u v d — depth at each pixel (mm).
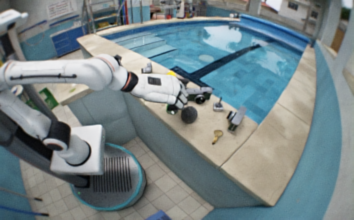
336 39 2109
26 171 958
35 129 341
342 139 213
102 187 834
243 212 463
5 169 656
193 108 550
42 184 913
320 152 308
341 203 72
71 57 3170
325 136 338
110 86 352
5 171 638
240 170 428
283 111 639
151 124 850
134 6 4058
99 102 901
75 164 537
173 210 935
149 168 1226
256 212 371
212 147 500
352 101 228
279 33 2941
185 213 914
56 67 251
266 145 496
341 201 77
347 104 261
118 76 327
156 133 875
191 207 955
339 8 691
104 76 290
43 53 3062
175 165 983
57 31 2953
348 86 286
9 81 195
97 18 3351
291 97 733
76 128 691
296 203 221
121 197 797
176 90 414
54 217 680
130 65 931
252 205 455
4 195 402
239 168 434
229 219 495
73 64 273
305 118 601
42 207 714
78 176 746
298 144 485
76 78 279
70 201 869
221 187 594
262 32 2874
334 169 175
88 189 804
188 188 1089
